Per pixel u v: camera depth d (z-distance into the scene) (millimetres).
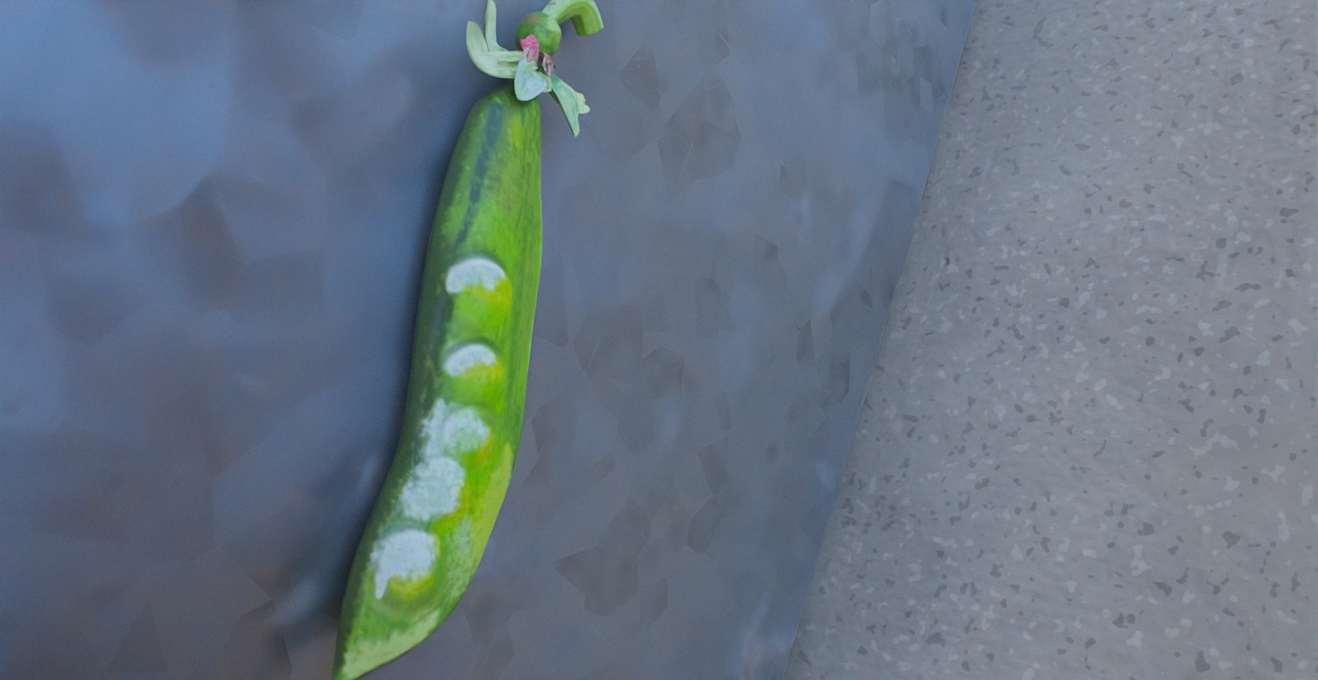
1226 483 176
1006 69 241
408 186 124
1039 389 204
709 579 181
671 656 174
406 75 123
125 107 98
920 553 204
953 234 231
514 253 125
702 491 177
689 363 171
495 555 141
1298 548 166
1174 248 199
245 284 109
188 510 106
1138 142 213
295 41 111
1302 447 171
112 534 100
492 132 124
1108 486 188
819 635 210
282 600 116
